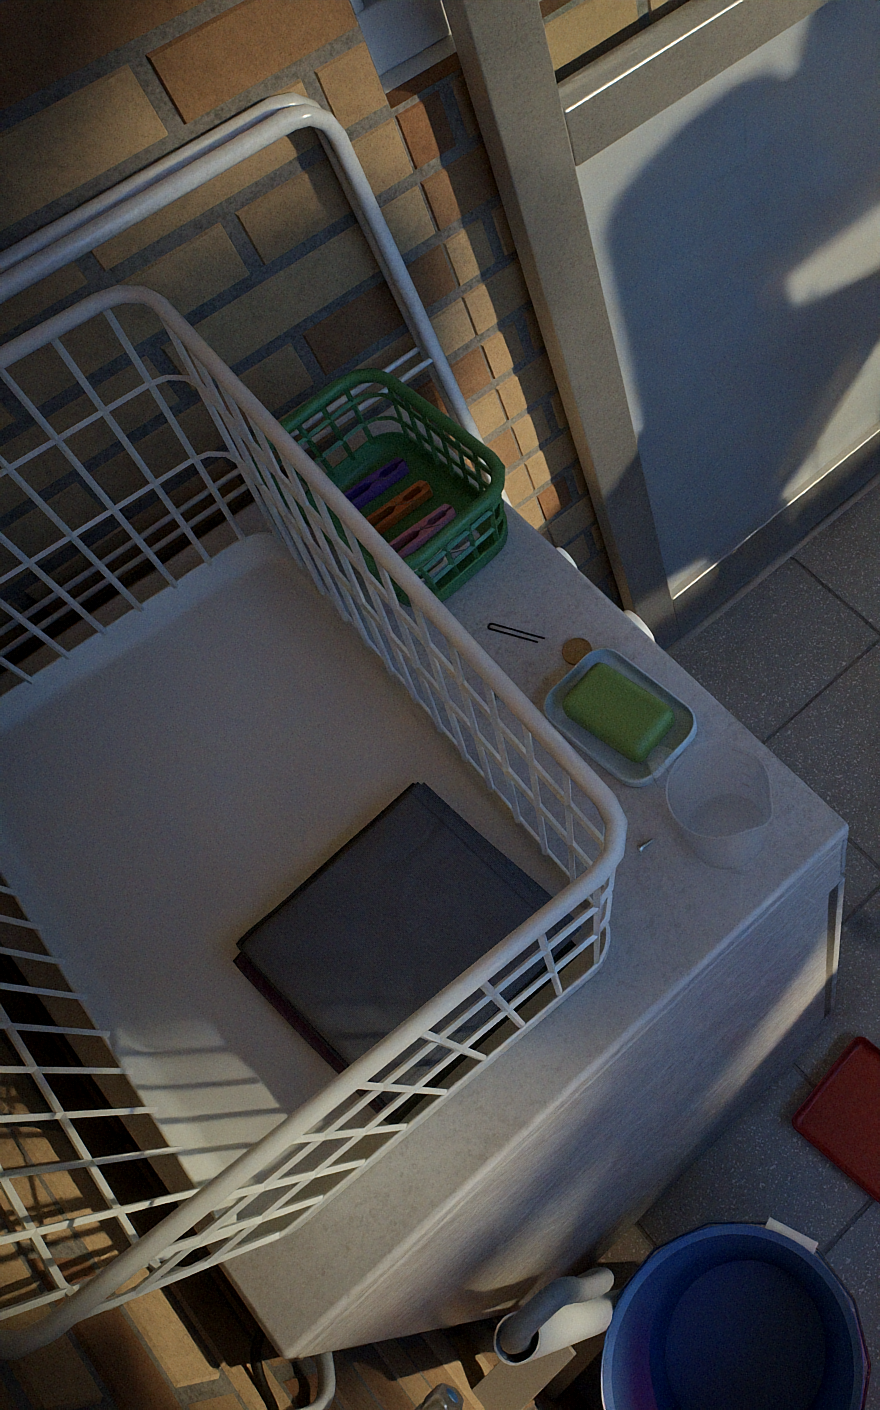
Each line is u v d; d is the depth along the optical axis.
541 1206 0.987
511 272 1.188
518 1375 1.127
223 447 1.079
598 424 1.365
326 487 0.695
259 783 0.892
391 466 1.010
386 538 0.987
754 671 1.887
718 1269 1.506
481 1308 1.110
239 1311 0.838
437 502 1.002
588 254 1.166
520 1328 0.898
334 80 0.919
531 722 0.625
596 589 0.965
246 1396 0.754
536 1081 0.795
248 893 0.854
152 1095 0.779
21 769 0.903
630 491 1.509
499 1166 0.794
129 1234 0.650
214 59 0.843
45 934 0.823
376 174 1.002
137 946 0.839
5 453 0.928
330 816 0.879
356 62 0.922
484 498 0.898
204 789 0.891
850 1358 1.268
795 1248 1.292
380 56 0.978
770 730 1.841
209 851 0.870
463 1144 0.779
